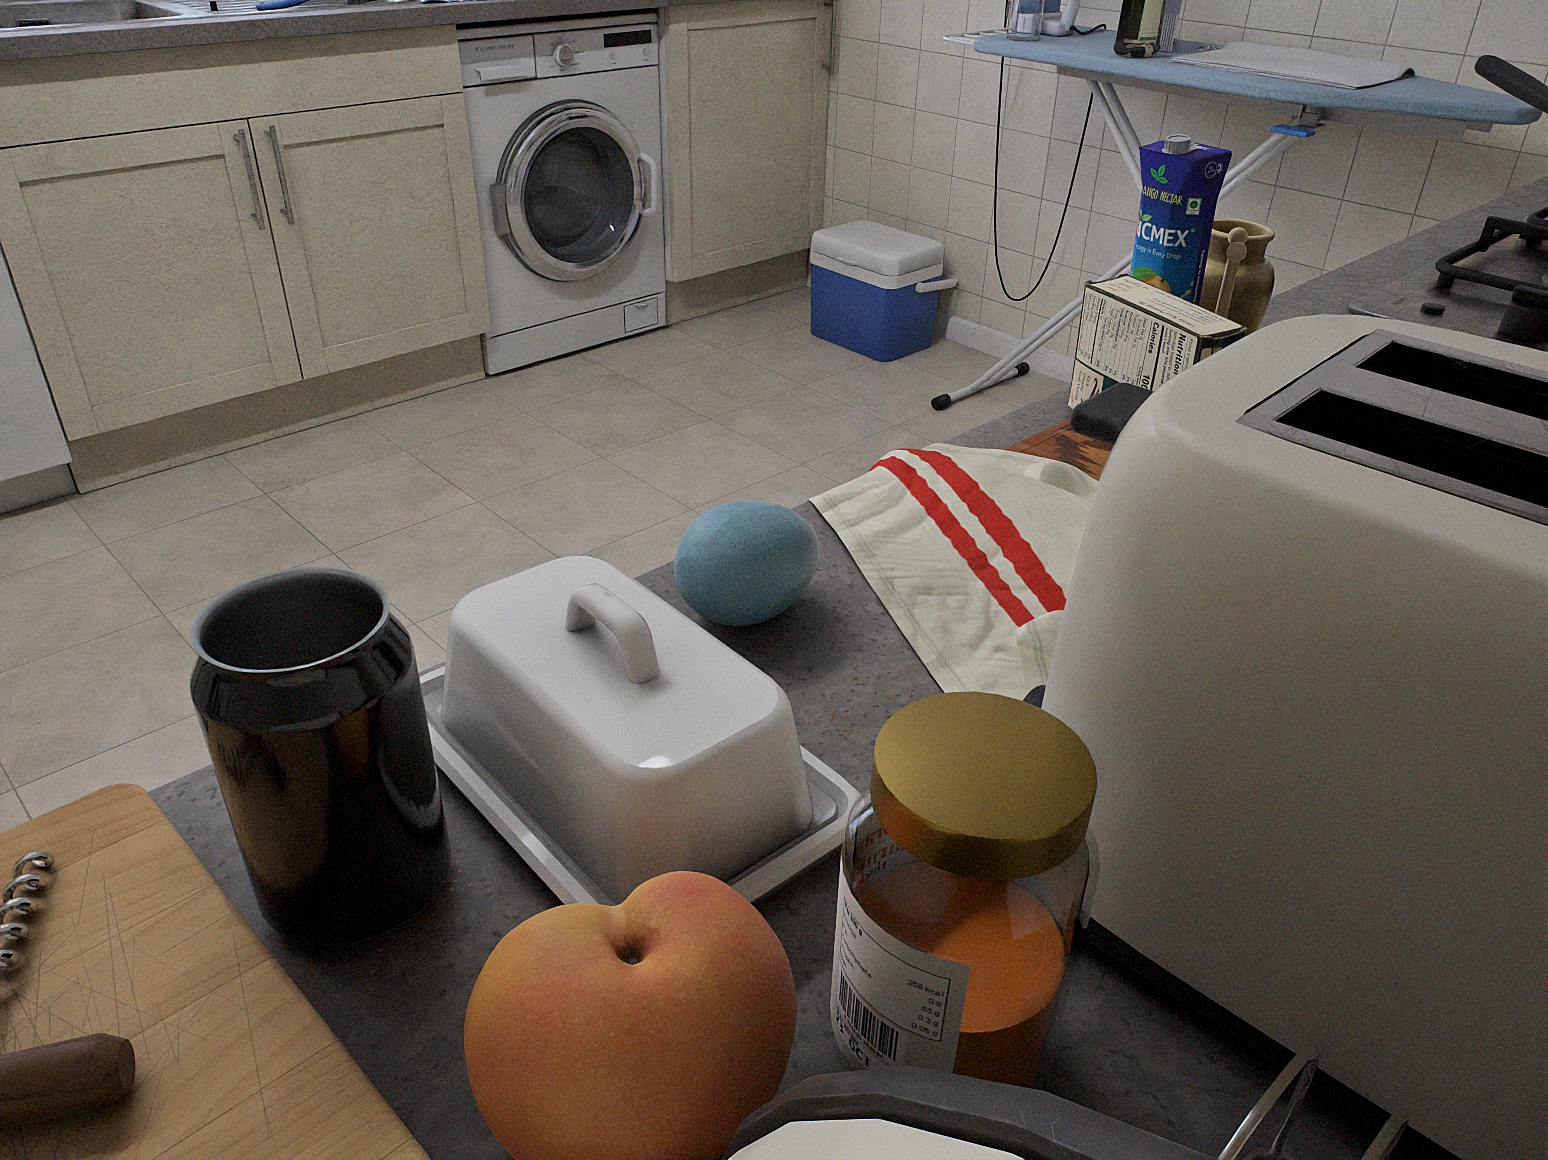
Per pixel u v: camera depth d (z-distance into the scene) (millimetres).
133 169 2272
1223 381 339
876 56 3254
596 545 2378
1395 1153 340
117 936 368
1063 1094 353
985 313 3295
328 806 354
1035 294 3148
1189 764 329
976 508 634
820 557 615
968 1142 185
